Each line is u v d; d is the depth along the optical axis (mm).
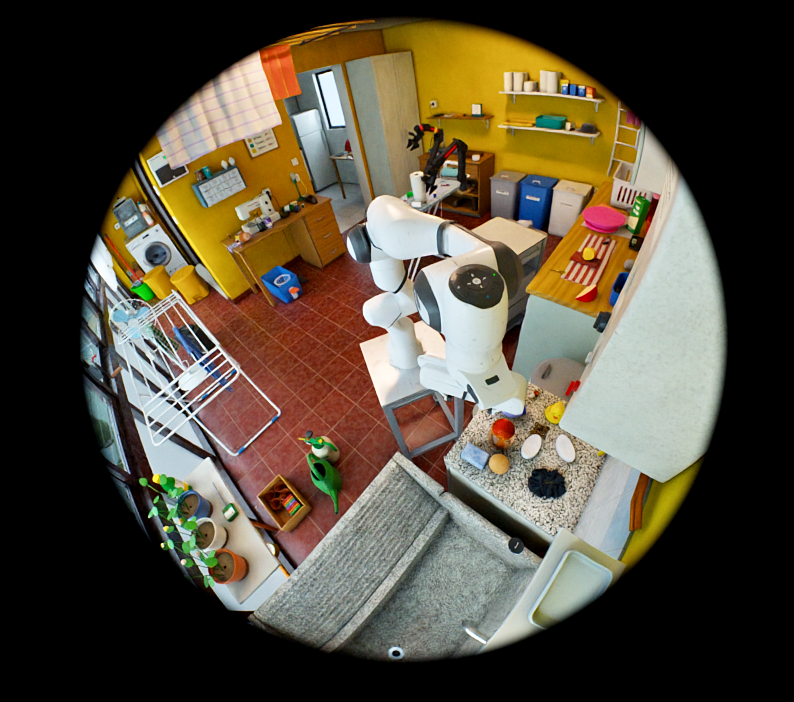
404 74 3205
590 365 467
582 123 2584
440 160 2140
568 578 367
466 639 850
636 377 340
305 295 3263
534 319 1582
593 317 1318
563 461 904
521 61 2494
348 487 1793
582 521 741
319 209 3138
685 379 290
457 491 1197
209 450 2054
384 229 568
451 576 1027
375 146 3657
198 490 1100
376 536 934
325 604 814
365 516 935
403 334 1112
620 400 382
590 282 1428
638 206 1556
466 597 968
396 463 1023
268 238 3365
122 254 3873
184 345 1553
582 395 430
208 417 2318
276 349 2744
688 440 331
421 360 528
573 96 2278
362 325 2782
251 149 2750
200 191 2548
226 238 2938
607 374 370
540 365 1464
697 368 270
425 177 2210
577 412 463
